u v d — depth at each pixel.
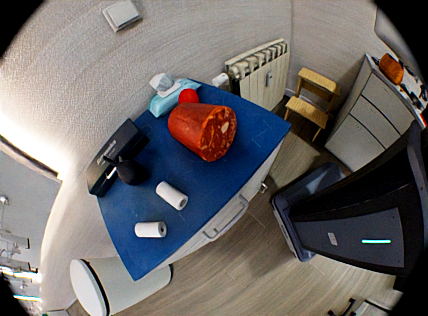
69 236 0.398
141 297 0.455
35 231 0.158
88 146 0.333
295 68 0.882
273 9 0.352
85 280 0.260
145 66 0.316
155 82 0.352
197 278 0.768
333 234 0.233
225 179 0.246
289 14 0.420
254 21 0.389
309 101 1.034
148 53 0.290
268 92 0.773
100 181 0.277
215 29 0.348
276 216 0.757
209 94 0.357
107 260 0.474
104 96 0.286
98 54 0.188
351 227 0.161
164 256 0.211
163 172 0.286
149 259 0.213
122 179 0.235
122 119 0.382
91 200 0.446
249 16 0.353
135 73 0.311
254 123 0.280
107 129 0.359
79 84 0.203
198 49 0.384
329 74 0.640
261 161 0.242
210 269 0.783
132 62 0.278
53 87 0.140
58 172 0.250
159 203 0.258
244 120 0.289
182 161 0.285
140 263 0.212
